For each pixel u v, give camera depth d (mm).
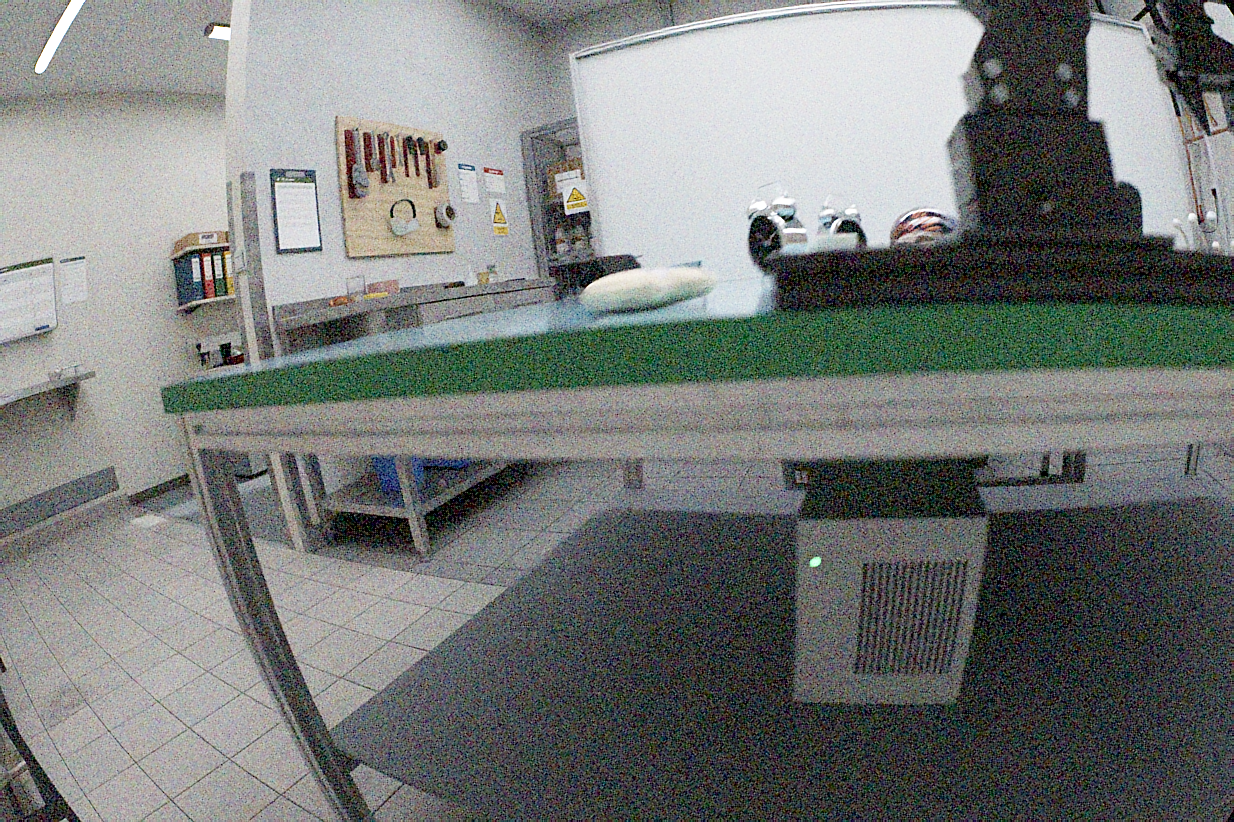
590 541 1446
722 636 967
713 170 1515
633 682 877
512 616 1128
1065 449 249
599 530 1507
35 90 1918
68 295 2598
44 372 2457
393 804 880
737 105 1437
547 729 783
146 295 3197
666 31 1438
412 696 881
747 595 1089
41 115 2082
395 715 829
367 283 2484
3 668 1042
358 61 2313
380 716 826
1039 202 240
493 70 3338
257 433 539
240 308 1999
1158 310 199
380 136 2473
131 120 2833
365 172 2334
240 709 1146
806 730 695
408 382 408
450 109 2974
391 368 412
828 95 1328
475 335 430
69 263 2577
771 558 1220
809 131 1379
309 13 1985
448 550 2077
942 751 577
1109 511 1020
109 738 920
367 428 467
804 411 321
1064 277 233
